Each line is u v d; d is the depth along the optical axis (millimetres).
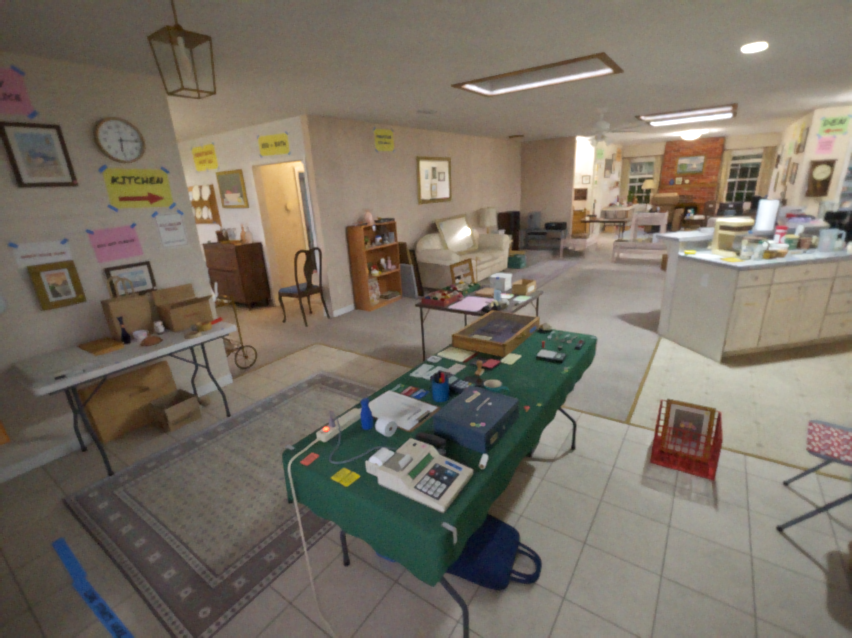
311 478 1482
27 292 2636
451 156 7590
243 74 3137
